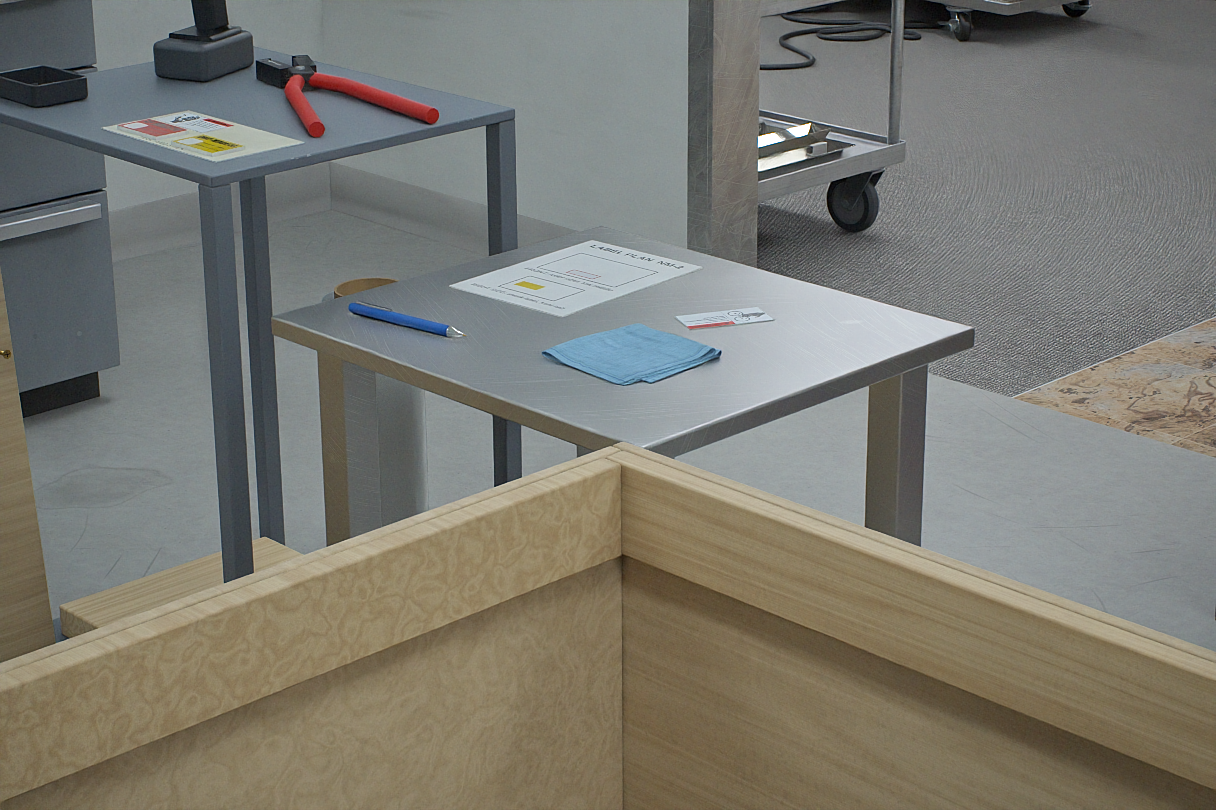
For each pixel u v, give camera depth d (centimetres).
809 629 167.7
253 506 372.5
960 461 387.9
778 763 173.2
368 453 241.7
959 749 160.5
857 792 168.2
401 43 498.9
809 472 383.9
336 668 159.7
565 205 475.5
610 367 221.9
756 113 448.2
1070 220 515.5
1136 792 150.9
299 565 158.1
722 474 383.4
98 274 405.1
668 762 181.7
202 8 284.4
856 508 370.2
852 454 391.0
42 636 259.8
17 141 388.6
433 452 393.0
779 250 496.6
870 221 503.6
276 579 155.9
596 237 262.4
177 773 155.1
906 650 159.0
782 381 219.4
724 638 174.1
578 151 469.1
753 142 449.5
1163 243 499.2
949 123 595.3
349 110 268.7
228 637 152.7
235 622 152.8
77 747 146.6
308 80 277.1
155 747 153.3
